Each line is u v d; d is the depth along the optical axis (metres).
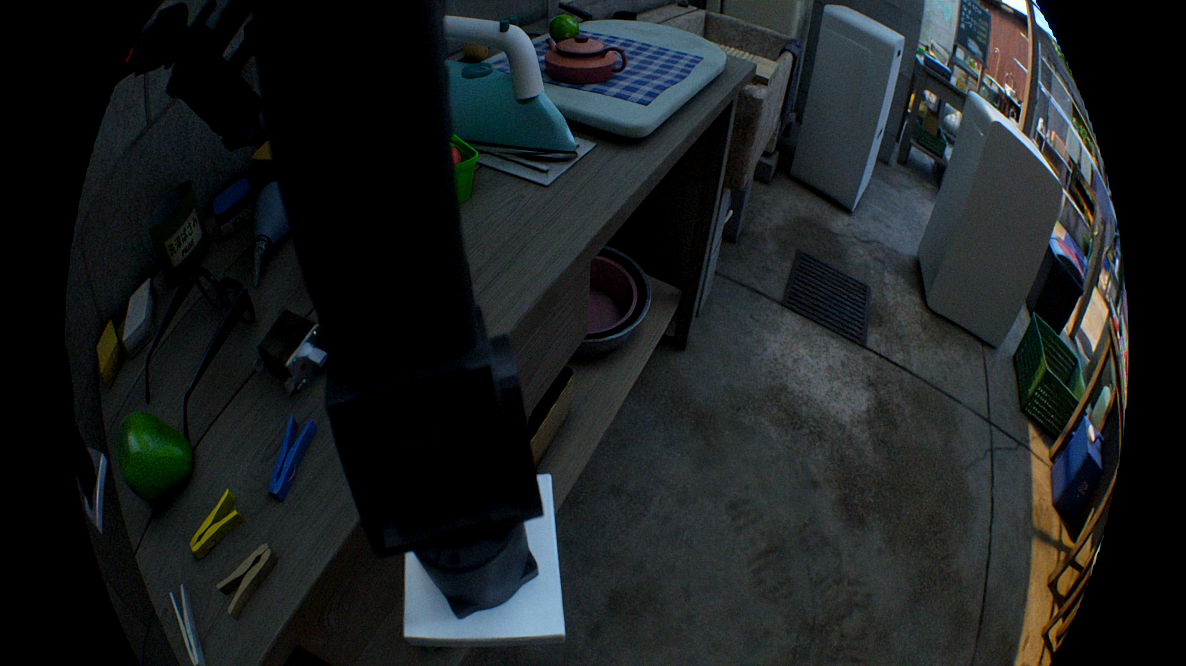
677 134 0.634
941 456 1.254
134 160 0.312
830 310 1.645
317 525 0.270
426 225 0.123
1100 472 0.743
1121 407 0.478
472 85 0.528
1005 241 1.311
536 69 0.501
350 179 0.107
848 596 0.999
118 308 0.357
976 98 1.251
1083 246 2.620
